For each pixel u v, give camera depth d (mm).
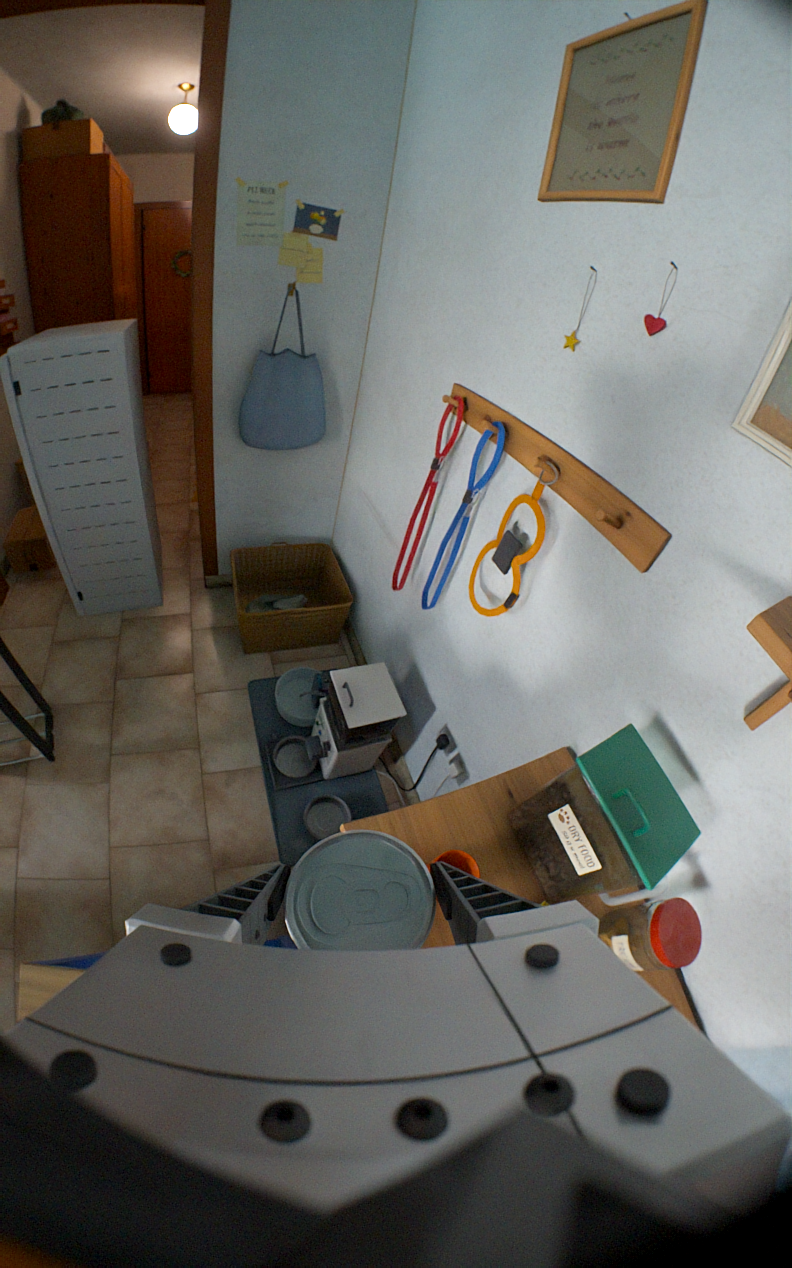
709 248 221
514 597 661
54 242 1608
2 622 1571
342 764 1145
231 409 1317
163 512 2333
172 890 930
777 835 206
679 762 363
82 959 402
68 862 927
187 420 3551
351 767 1193
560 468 550
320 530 1801
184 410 3773
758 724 250
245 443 1347
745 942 195
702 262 238
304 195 848
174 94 1328
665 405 357
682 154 187
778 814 212
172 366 4016
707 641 337
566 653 591
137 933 57
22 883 840
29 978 281
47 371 959
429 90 536
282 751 1294
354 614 1648
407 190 783
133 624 1668
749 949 185
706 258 231
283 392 1234
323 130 703
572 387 507
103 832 1022
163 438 3191
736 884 237
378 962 50
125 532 1449
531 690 680
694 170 186
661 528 387
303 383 1239
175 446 3073
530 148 392
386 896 108
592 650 534
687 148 176
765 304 188
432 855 441
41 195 1377
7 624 1568
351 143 740
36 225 1495
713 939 238
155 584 1673
